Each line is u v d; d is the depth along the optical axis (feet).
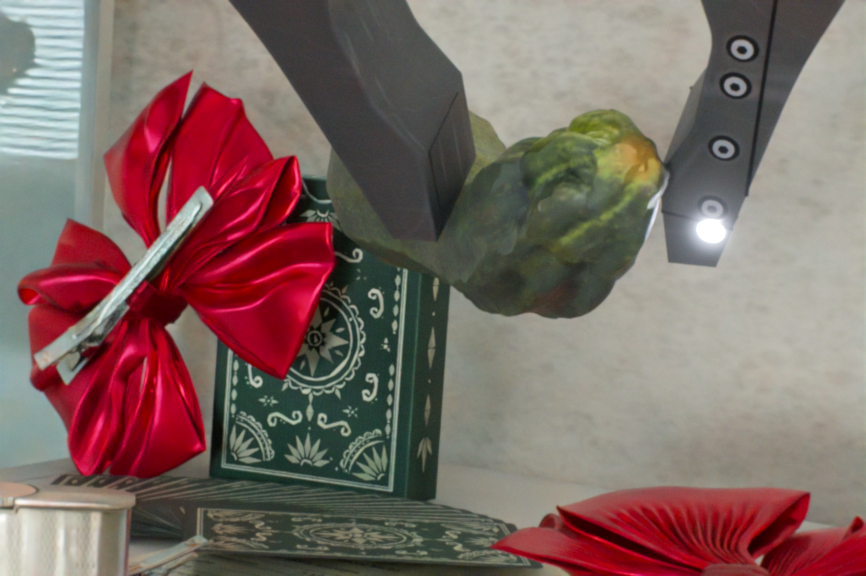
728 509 1.903
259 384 2.440
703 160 1.381
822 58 2.508
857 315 2.501
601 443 2.665
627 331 2.642
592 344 2.665
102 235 2.540
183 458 2.391
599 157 1.344
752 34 1.313
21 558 1.177
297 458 2.426
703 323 2.593
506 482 2.553
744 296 2.567
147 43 2.967
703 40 2.577
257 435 2.444
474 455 2.751
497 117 2.714
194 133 2.460
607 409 2.659
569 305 1.437
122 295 2.410
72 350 2.424
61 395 2.514
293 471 2.429
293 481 2.429
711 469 2.597
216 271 2.377
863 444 2.505
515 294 1.429
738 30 1.314
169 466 2.400
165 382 2.401
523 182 1.392
